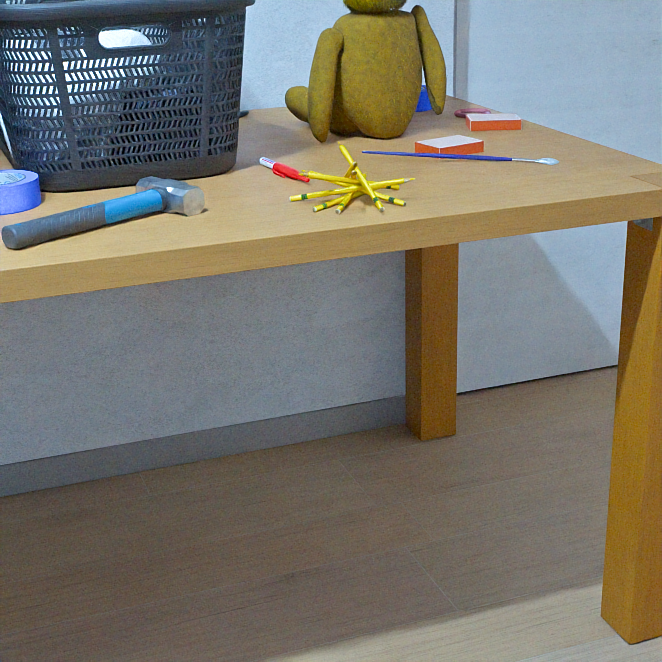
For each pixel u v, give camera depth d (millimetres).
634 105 2740
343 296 2546
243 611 2001
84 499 2392
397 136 2004
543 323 2852
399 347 2638
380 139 1987
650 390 1720
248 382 2533
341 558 2154
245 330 2490
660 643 1885
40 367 2358
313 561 2147
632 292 1726
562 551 2157
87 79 1614
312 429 2618
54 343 2352
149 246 1404
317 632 1938
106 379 2416
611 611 1917
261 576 2103
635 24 2670
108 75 1620
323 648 1896
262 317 2494
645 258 1682
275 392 2564
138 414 2467
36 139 1637
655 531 1816
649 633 1886
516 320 2821
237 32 1683
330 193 1582
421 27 1983
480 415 2730
